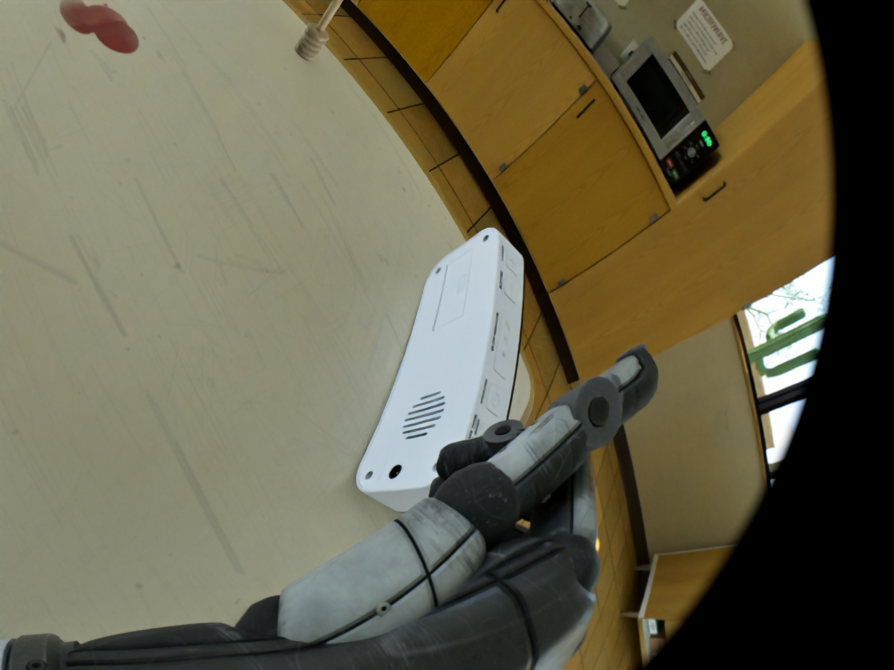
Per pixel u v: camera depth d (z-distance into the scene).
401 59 1.917
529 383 0.228
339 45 1.875
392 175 0.292
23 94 0.239
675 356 0.821
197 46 0.302
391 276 0.242
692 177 0.647
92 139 0.235
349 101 0.323
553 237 1.276
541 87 1.209
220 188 0.241
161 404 0.173
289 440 0.175
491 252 0.189
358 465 0.173
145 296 0.198
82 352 0.177
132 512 0.144
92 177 0.223
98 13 0.294
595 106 0.983
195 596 0.124
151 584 0.125
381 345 0.215
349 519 0.156
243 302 0.208
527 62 1.239
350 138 0.298
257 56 0.317
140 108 0.256
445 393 0.154
